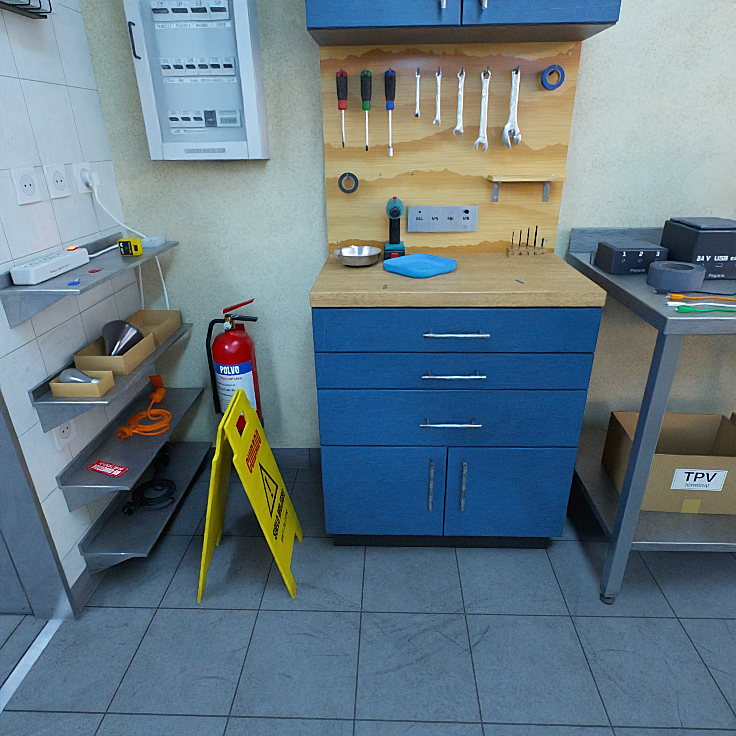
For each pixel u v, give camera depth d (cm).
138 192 169.6
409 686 127.9
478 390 140.3
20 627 144.8
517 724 119.4
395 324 133.0
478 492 154.2
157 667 133.3
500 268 150.8
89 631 143.3
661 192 164.4
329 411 144.3
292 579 154.2
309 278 179.7
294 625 144.3
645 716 120.7
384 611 148.2
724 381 190.7
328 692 126.8
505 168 159.2
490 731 118.1
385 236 169.0
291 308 184.5
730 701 123.6
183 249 177.0
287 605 150.5
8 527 132.7
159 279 181.7
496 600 151.3
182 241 175.9
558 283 134.9
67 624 145.5
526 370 137.2
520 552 168.5
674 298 120.5
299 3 146.7
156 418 171.2
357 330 134.1
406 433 146.5
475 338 133.9
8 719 121.8
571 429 144.2
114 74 155.6
